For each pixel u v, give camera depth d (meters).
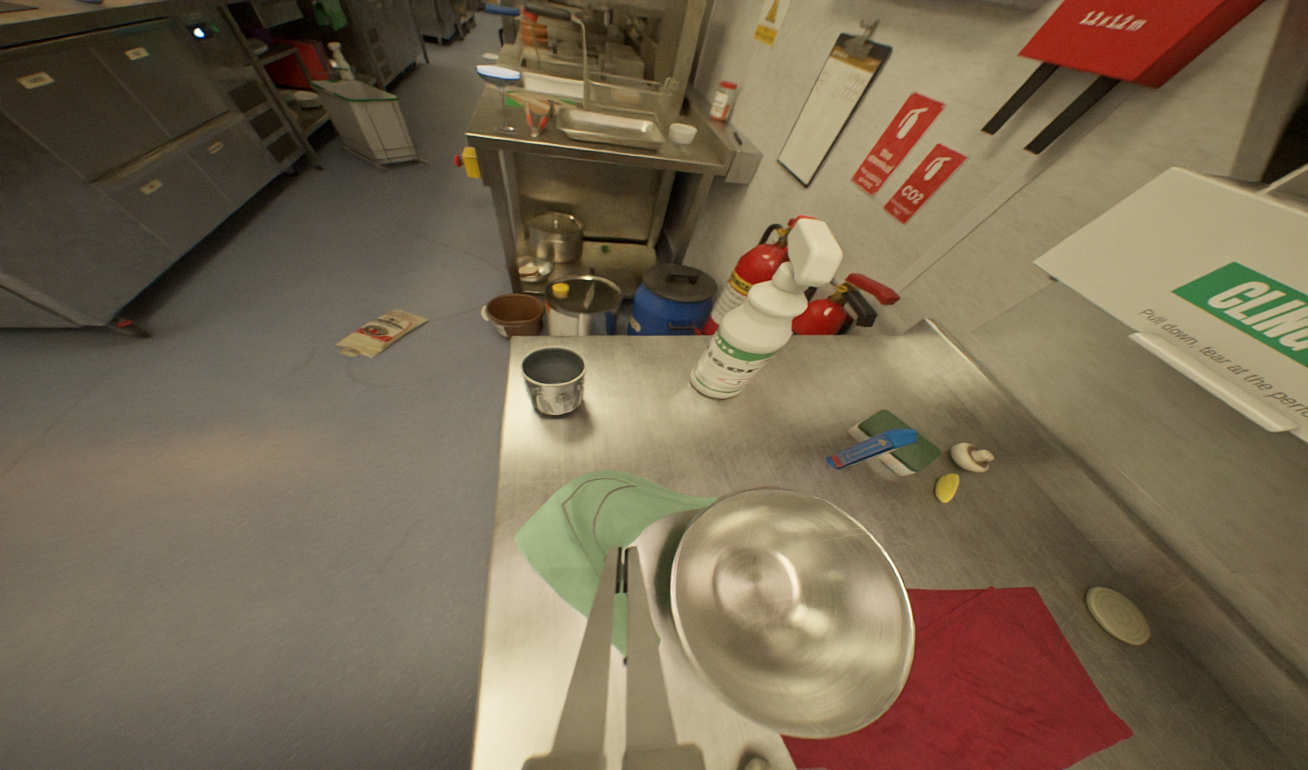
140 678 0.778
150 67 1.343
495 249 2.053
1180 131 0.396
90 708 0.740
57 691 0.748
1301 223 0.200
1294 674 0.337
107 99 1.210
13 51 0.978
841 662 0.301
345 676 0.833
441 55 4.742
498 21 7.338
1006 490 0.493
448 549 1.035
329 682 0.822
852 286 0.751
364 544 1.009
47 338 1.250
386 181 2.348
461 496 1.137
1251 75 0.354
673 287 1.354
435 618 0.929
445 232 2.080
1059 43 0.451
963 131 0.605
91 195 1.158
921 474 0.486
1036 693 0.336
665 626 0.324
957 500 0.468
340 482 1.104
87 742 0.712
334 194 2.145
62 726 0.720
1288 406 0.205
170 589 0.880
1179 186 0.238
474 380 1.436
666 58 1.483
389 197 2.226
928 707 0.315
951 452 0.505
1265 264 0.210
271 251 1.729
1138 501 0.435
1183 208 0.237
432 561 1.010
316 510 1.044
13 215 0.991
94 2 1.213
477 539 1.065
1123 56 0.401
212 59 1.590
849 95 0.822
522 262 1.703
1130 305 0.261
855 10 0.810
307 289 1.606
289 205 1.997
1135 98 0.425
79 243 1.125
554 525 0.355
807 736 0.237
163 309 1.408
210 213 1.553
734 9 1.339
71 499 0.964
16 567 0.859
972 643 0.355
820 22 0.916
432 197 2.314
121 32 1.225
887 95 0.740
